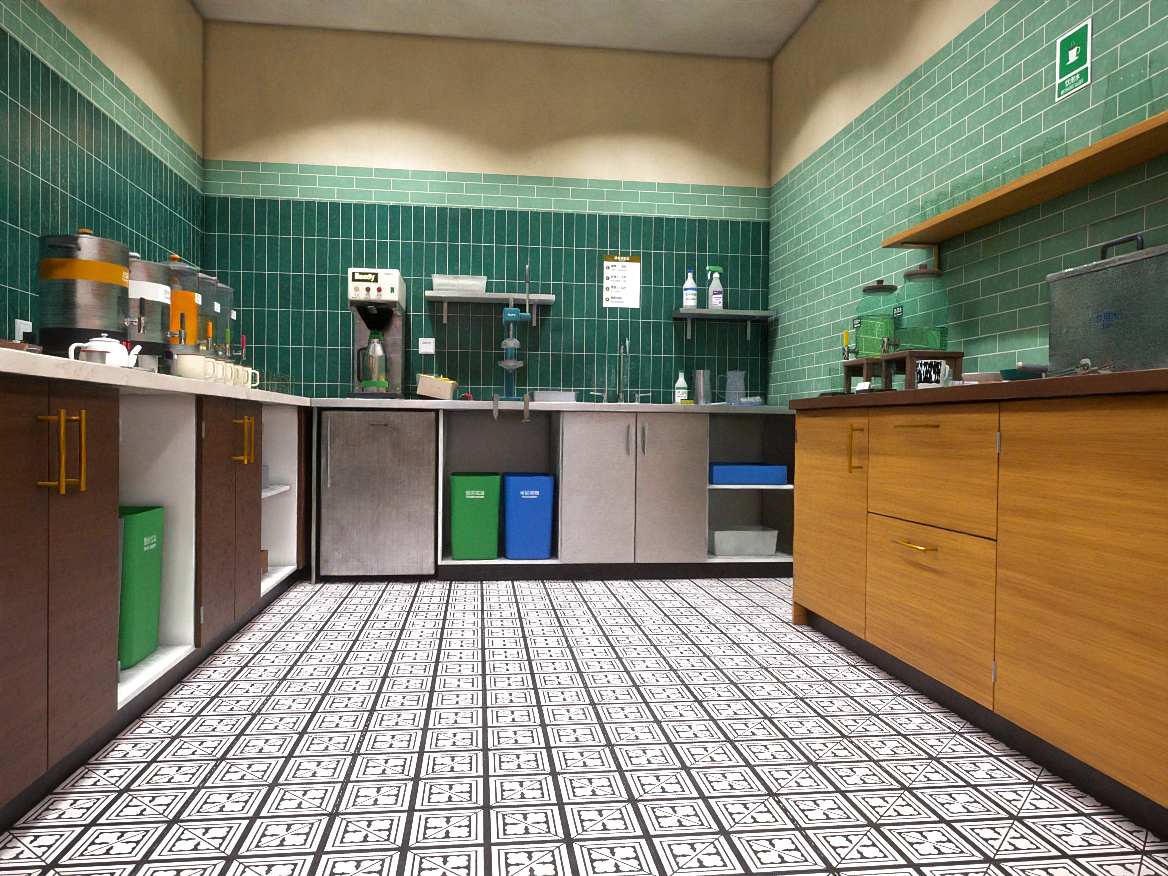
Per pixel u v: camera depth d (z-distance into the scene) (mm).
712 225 4844
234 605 2858
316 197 4567
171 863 1466
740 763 1937
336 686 2465
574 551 4168
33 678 1561
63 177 2978
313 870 1450
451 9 4338
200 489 2504
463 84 4659
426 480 4083
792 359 4507
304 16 4433
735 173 4865
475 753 1976
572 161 4743
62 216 2974
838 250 3943
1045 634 1847
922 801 1751
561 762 1930
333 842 1547
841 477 2892
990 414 2055
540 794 1760
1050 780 1865
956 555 2193
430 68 4634
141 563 2292
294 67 4542
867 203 3653
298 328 4558
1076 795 1790
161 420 2477
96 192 3235
